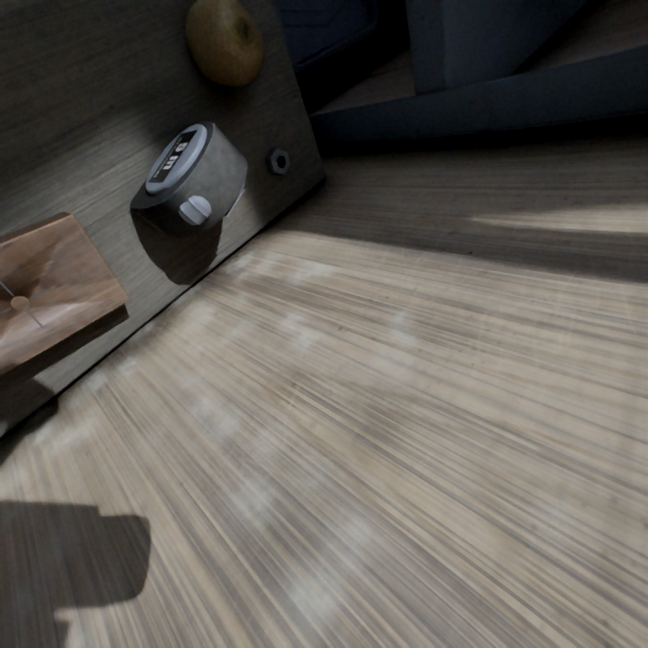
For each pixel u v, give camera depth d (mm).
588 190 207
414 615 103
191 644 117
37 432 232
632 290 151
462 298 183
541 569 100
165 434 190
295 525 132
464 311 176
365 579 113
